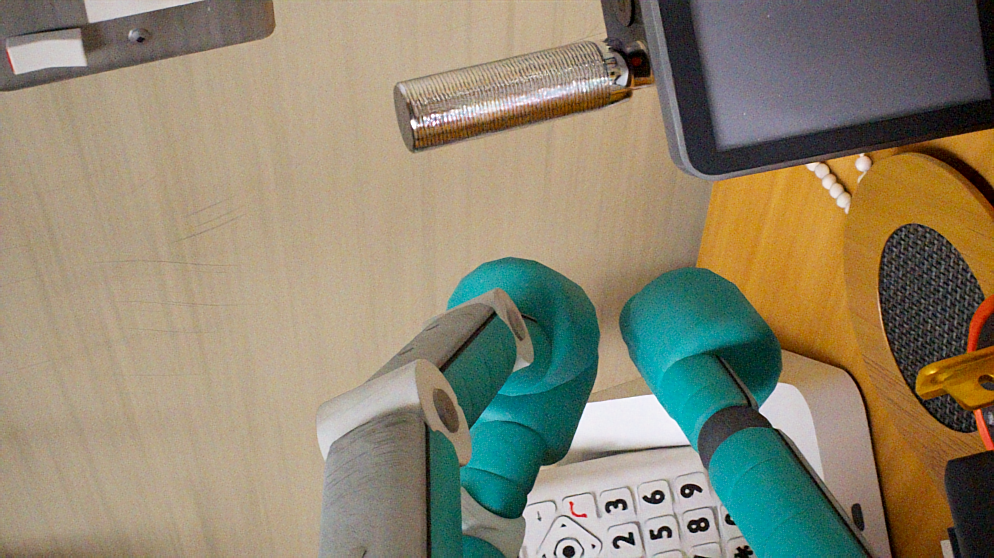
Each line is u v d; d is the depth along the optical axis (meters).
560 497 0.571
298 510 0.764
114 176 0.544
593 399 0.596
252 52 0.520
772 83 0.349
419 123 0.355
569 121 0.603
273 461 0.722
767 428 0.238
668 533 0.571
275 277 0.617
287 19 0.514
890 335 0.495
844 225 0.523
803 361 0.572
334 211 0.598
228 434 0.692
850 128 0.346
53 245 0.560
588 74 0.364
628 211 0.663
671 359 0.257
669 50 0.349
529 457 0.253
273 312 0.634
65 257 0.567
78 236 0.561
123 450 0.674
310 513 0.770
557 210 0.645
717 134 0.353
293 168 0.571
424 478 0.168
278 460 0.723
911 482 0.522
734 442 0.235
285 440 0.711
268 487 0.738
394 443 0.171
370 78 0.548
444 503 0.168
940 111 0.343
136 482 0.697
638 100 0.607
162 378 0.644
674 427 0.580
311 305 0.639
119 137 0.530
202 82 0.523
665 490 0.569
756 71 0.349
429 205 0.614
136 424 0.663
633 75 0.368
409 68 0.551
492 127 0.362
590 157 0.625
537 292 0.250
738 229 0.615
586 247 0.673
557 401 0.258
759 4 0.346
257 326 0.638
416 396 0.177
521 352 0.229
